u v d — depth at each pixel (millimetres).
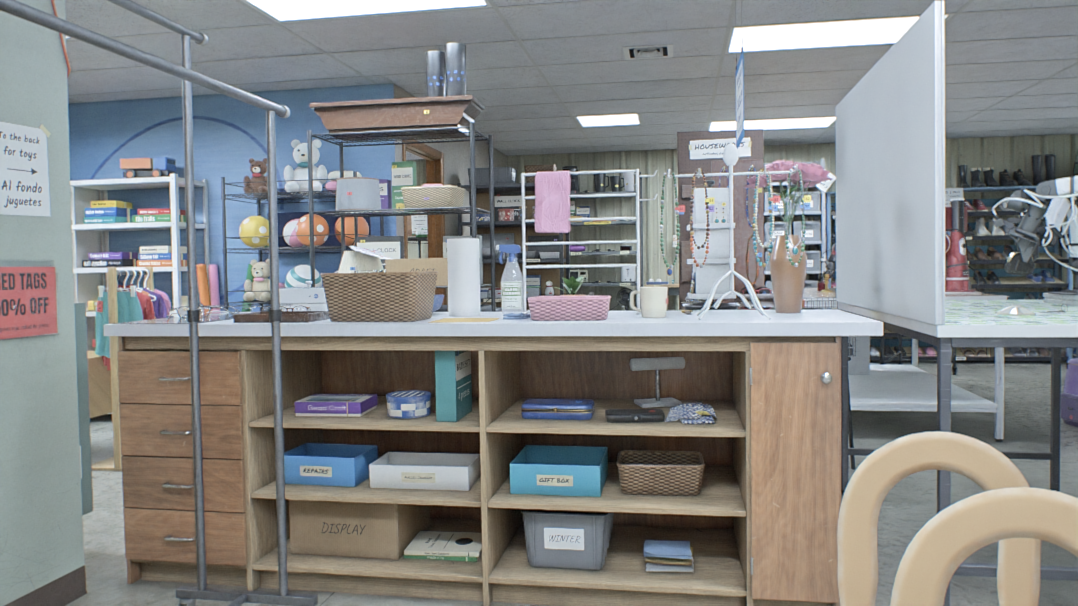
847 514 701
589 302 2502
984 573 2248
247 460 2656
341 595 2649
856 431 5092
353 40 4630
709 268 3080
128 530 2720
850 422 4120
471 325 2473
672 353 2971
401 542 2724
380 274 2567
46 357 2535
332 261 5838
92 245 6050
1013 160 8548
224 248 5424
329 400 2778
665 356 2976
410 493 2641
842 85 6006
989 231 8469
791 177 2703
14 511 2402
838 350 2298
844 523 701
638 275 2851
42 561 2506
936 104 2220
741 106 3680
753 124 7665
